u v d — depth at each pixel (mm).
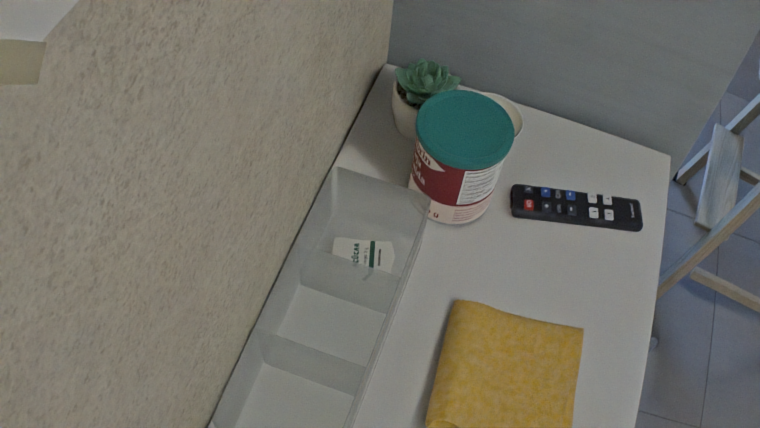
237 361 694
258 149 558
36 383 313
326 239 774
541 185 840
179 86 382
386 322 724
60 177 291
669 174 946
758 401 1619
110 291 375
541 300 752
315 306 727
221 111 456
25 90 244
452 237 788
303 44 579
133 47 317
